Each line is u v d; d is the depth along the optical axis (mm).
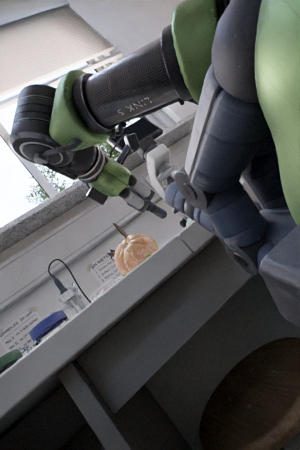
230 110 50
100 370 271
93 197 408
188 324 299
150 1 1804
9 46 1406
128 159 1118
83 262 1017
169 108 1405
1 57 1384
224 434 458
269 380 495
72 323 241
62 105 244
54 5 1582
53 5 1581
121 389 266
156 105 239
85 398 244
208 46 175
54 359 228
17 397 214
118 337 286
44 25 1525
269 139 80
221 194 86
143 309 301
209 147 63
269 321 949
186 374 851
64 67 1389
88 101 245
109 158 400
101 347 280
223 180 76
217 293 317
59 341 234
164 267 272
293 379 443
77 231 1019
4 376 219
